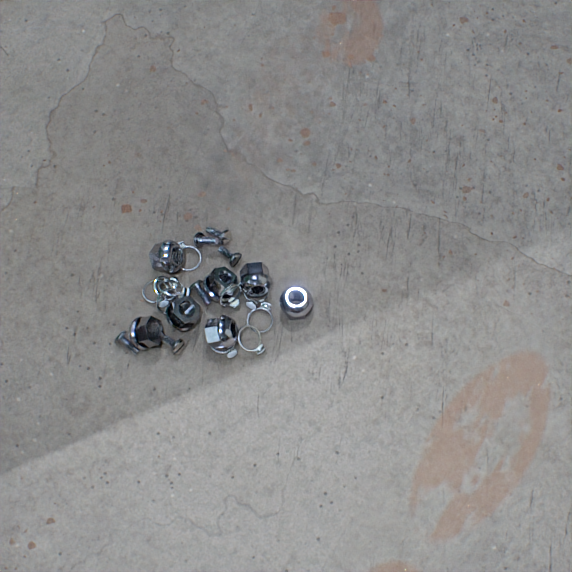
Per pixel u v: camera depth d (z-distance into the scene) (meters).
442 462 1.077
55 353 1.111
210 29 1.225
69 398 1.097
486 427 1.087
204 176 1.170
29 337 1.116
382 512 1.062
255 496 1.067
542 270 1.137
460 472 1.074
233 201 1.161
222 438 1.084
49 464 1.076
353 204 1.160
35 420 1.090
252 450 1.081
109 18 1.230
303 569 1.045
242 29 1.225
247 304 1.120
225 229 1.152
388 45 1.218
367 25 1.226
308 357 1.109
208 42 1.220
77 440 1.084
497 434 1.085
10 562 1.047
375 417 1.090
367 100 1.197
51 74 1.208
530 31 1.224
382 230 1.151
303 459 1.078
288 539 1.054
